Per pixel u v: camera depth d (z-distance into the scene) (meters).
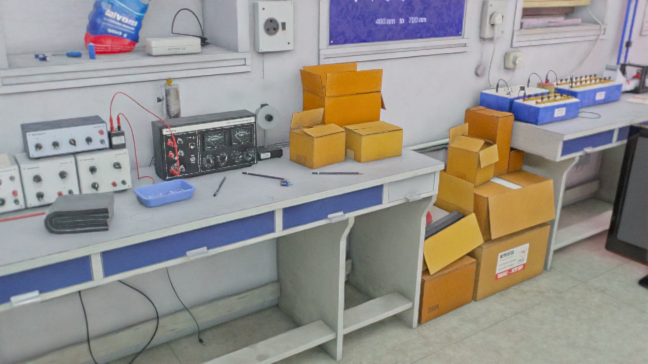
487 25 2.680
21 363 1.911
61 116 1.782
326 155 1.986
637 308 2.519
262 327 2.344
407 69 2.528
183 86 1.975
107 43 1.925
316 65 2.200
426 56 2.569
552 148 2.495
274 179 1.866
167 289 2.176
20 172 1.566
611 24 3.304
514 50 2.894
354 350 2.212
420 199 2.166
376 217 2.416
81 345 2.007
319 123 2.100
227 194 1.738
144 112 1.925
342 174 1.922
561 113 2.624
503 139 2.621
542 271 2.788
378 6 2.333
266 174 1.910
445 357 2.181
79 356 2.015
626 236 2.828
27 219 1.546
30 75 1.696
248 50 2.064
